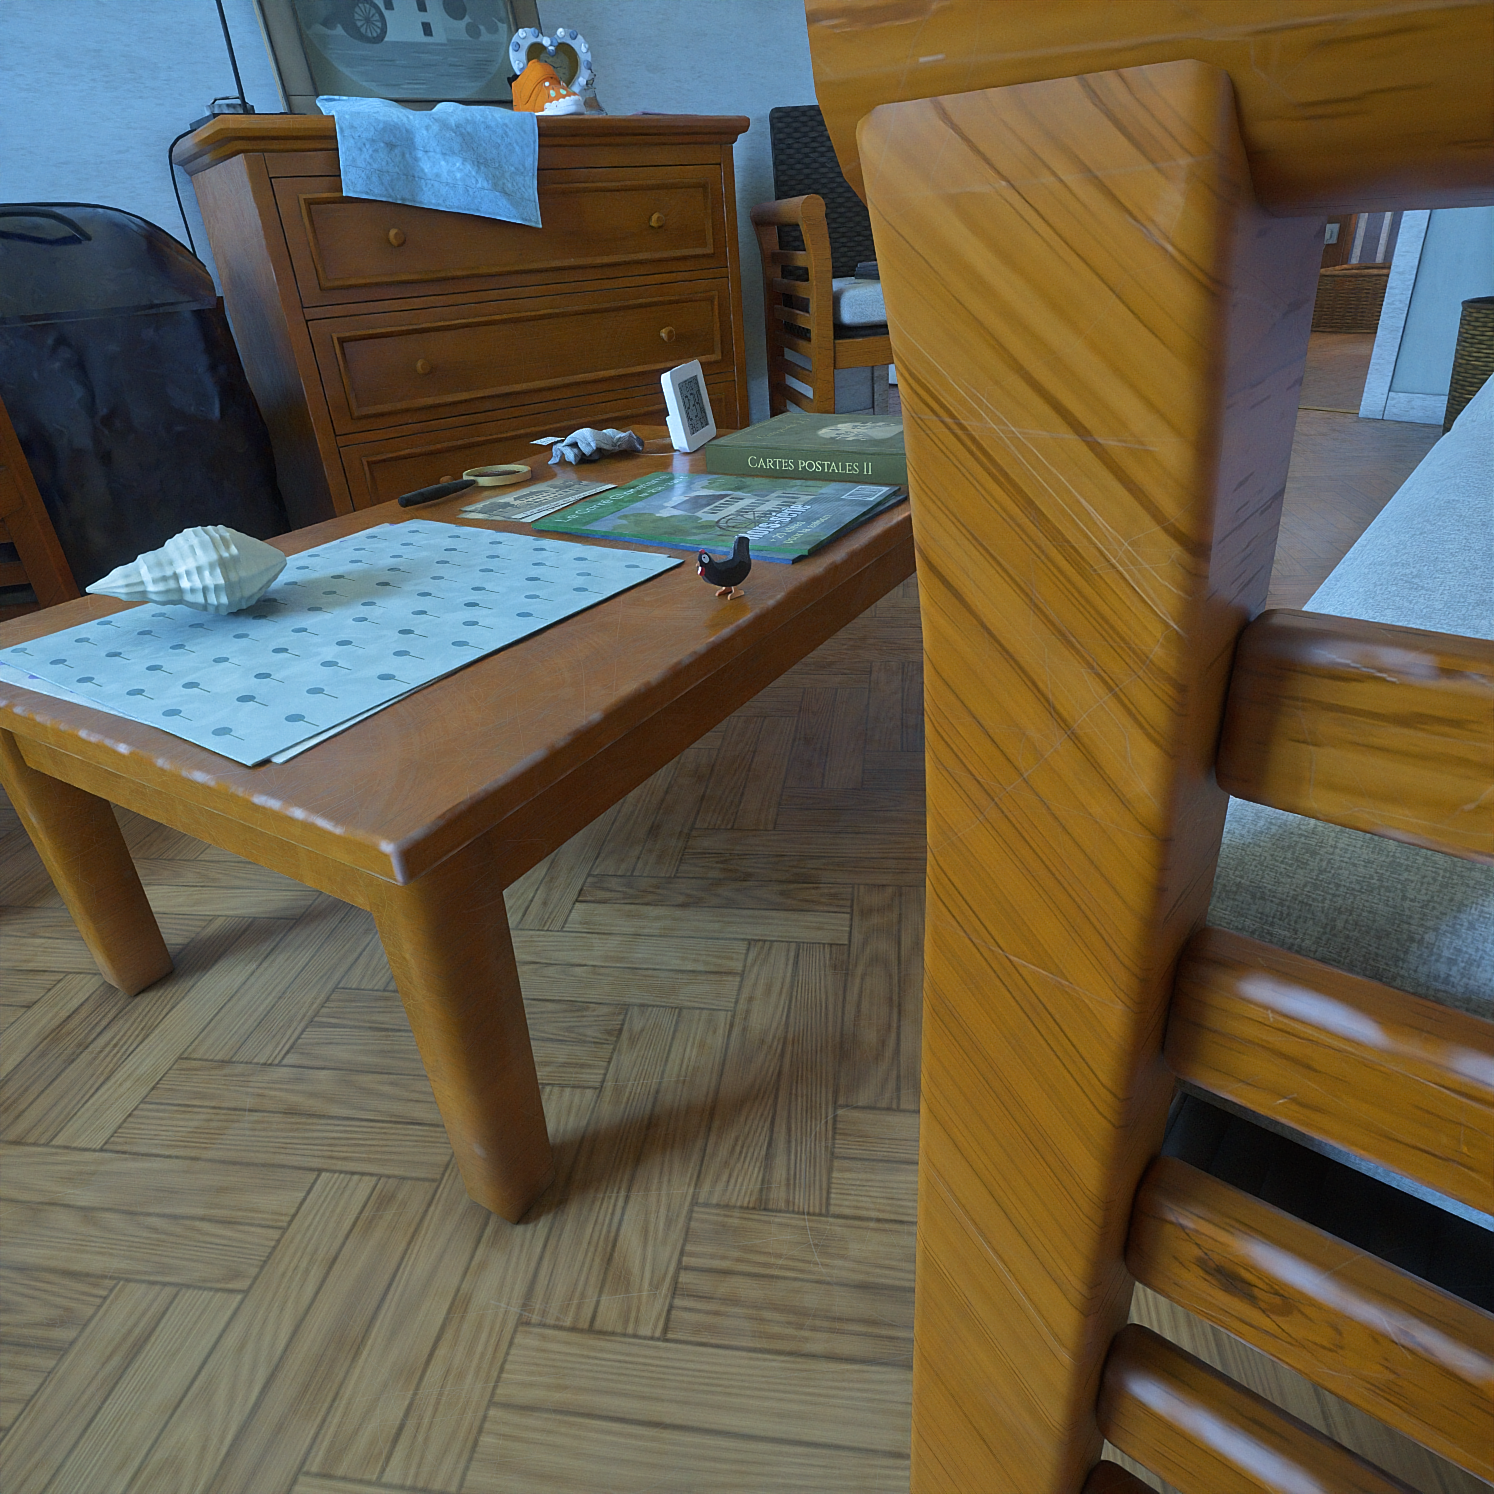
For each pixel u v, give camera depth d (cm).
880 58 9.9
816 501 89.5
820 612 82.4
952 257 10.7
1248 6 7.9
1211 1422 20.1
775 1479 48.6
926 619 14.3
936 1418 23.8
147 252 142.1
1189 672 12.3
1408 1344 16.1
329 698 57.9
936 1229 20.7
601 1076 72.6
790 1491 48.1
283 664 63.2
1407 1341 16.2
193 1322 57.7
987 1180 19.0
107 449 143.1
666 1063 73.4
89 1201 65.7
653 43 209.1
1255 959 15.8
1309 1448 19.5
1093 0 8.5
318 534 93.5
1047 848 14.9
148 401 144.3
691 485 98.2
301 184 144.4
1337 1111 15.2
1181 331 9.8
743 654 72.7
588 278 175.1
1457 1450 16.3
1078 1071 16.4
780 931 86.2
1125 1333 21.8
